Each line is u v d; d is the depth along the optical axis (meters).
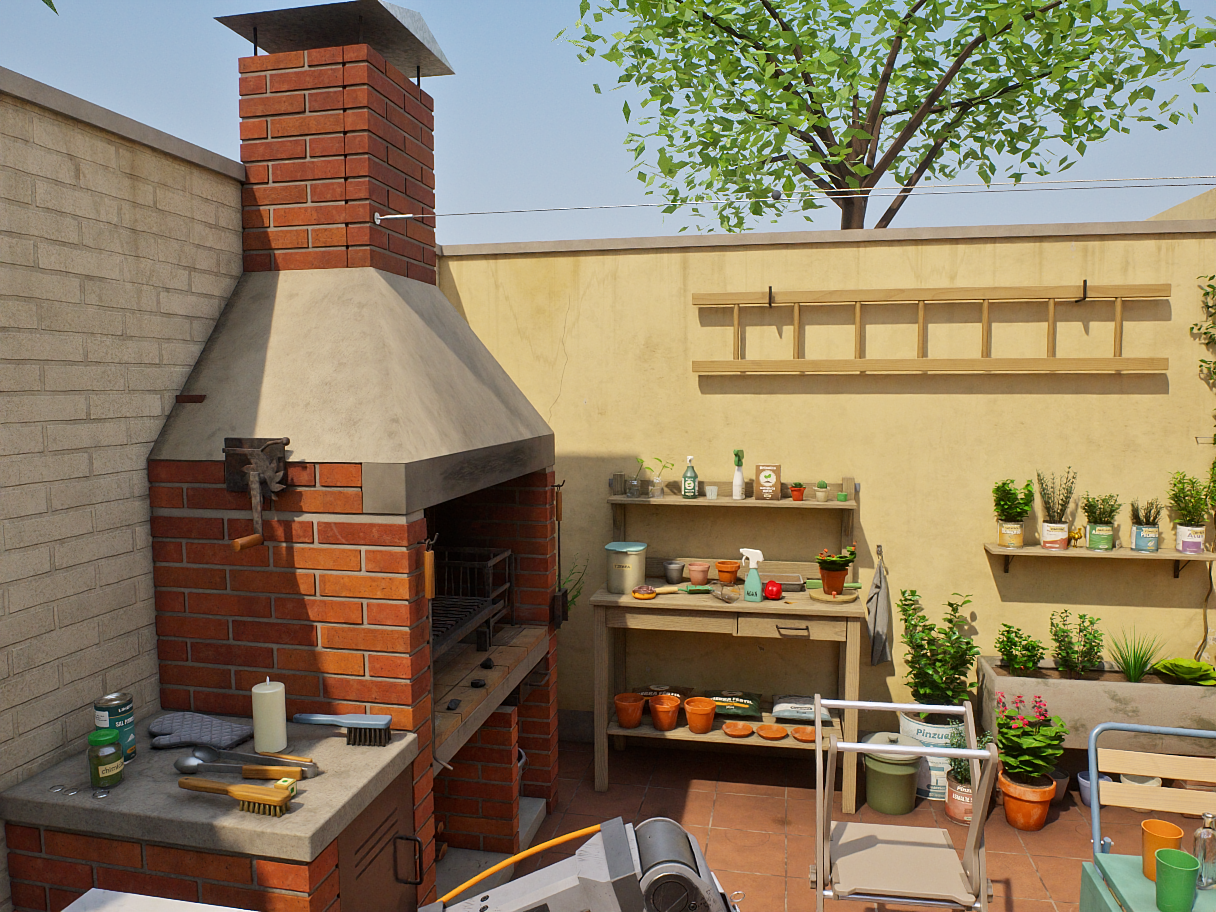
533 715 3.452
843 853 2.325
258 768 1.876
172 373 2.334
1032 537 3.708
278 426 2.229
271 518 2.184
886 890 2.152
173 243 2.328
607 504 4.078
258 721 2.009
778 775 3.820
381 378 2.270
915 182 6.070
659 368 3.975
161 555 2.257
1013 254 3.630
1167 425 3.563
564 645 4.180
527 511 3.384
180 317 2.362
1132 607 3.649
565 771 3.873
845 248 3.766
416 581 2.162
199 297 2.438
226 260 2.555
